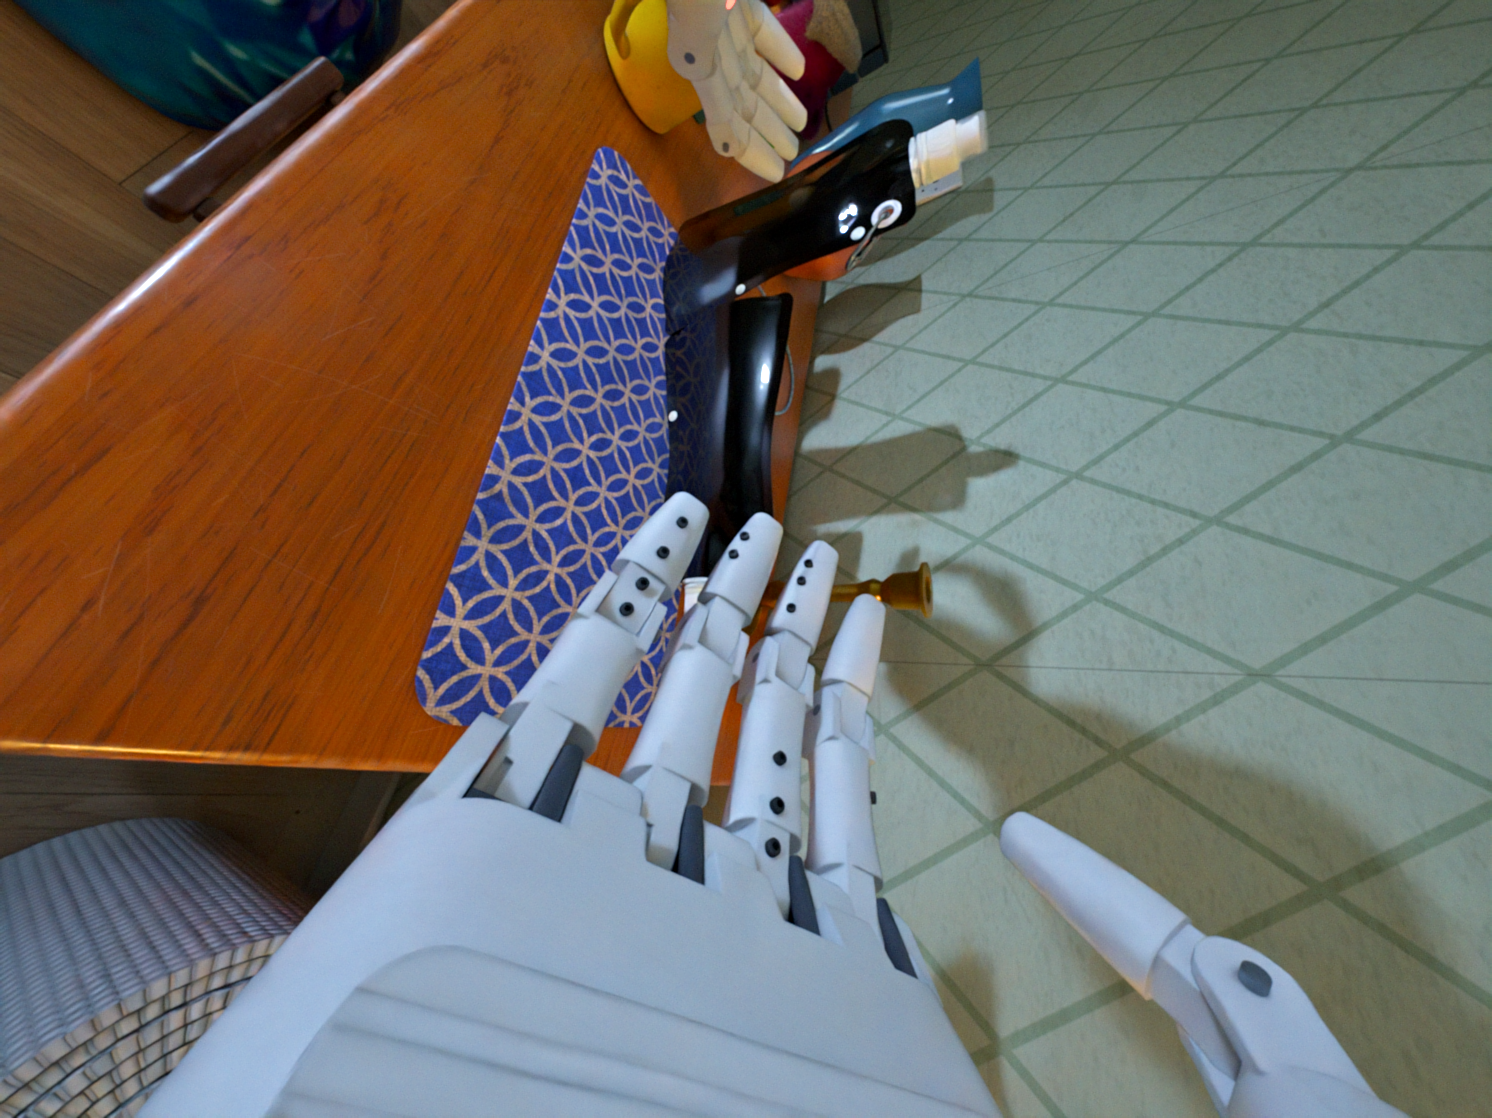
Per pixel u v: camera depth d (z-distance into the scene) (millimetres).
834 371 697
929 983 68
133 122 632
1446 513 322
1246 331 440
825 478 609
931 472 536
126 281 617
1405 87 474
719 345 346
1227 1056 59
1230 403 419
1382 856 271
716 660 89
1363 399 373
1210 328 458
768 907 55
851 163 325
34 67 569
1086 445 464
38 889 444
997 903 342
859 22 737
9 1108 272
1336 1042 54
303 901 455
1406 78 478
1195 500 397
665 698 79
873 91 1076
